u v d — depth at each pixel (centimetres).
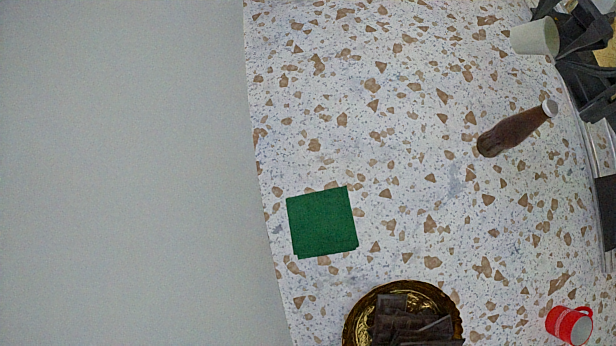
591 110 25.1
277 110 54.7
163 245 21.0
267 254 50.8
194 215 27.4
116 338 13.0
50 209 9.8
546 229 53.8
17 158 7.5
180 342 19.8
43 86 8.8
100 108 14.3
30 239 8.2
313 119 54.6
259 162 54.3
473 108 54.8
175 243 22.9
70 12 9.5
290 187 54.1
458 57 55.3
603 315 52.9
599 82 23.1
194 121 29.8
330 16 55.7
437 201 54.0
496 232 53.8
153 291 18.2
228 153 40.1
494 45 55.5
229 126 41.8
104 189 14.7
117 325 13.5
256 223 48.1
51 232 9.7
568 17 52.5
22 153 7.8
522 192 54.1
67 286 10.2
